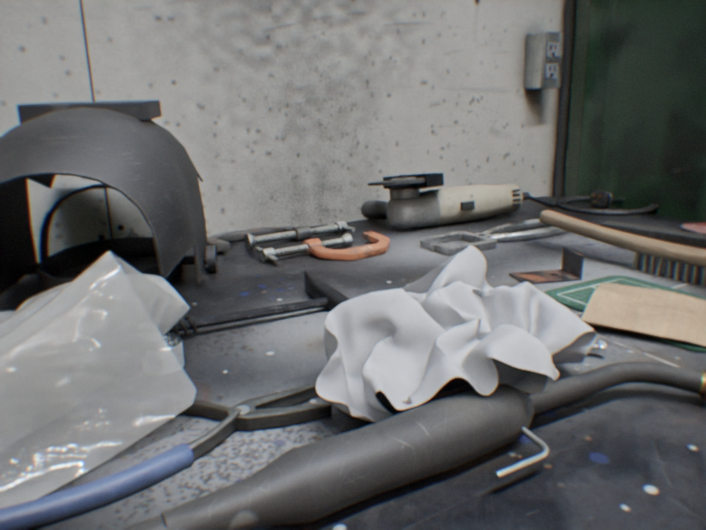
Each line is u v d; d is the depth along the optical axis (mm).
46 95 777
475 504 299
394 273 703
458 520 288
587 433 360
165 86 847
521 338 332
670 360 456
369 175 1047
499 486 313
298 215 996
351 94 993
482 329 408
